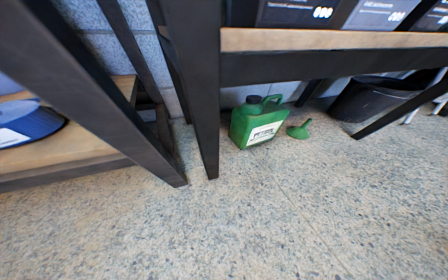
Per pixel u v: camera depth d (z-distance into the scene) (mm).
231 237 337
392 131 706
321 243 331
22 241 322
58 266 291
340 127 726
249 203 403
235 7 195
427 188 453
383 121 534
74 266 291
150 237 333
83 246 317
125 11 368
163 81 565
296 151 577
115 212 376
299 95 933
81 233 337
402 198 424
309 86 768
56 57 80
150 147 185
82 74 91
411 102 454
